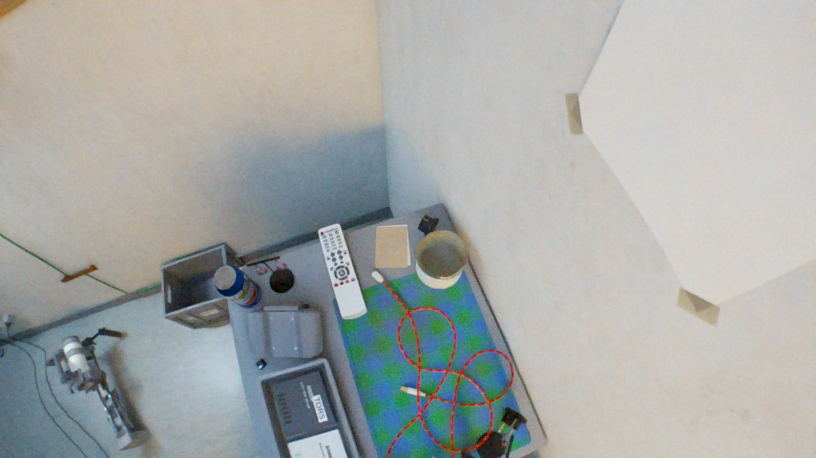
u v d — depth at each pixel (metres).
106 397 1.248
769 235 0.145
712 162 0.175
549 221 0.406
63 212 0.925
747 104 0.138
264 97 0.953
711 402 0.208
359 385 0.630
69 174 0.824
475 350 0.662
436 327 0.684
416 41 0.638
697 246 0.204
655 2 0.170
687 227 0.210
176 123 0.888
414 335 0.676
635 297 0.287
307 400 0.594
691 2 0.146
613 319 0.328
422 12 0.556
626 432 0.336
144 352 1.476
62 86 0.607
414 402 0.617
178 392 1.400
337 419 0.598
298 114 1.063
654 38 0.184
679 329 0.238
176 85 0.788
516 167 0.444
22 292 1.129
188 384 1.423
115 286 1.441
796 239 0.127
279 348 0.634
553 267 0.427
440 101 0.630
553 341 0.479
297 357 0.654
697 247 0.204
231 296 0.609
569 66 0.281
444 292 0.717
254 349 0.624
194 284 1.645
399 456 0.570
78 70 0.603
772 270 0.146
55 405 1.281
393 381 0.635
